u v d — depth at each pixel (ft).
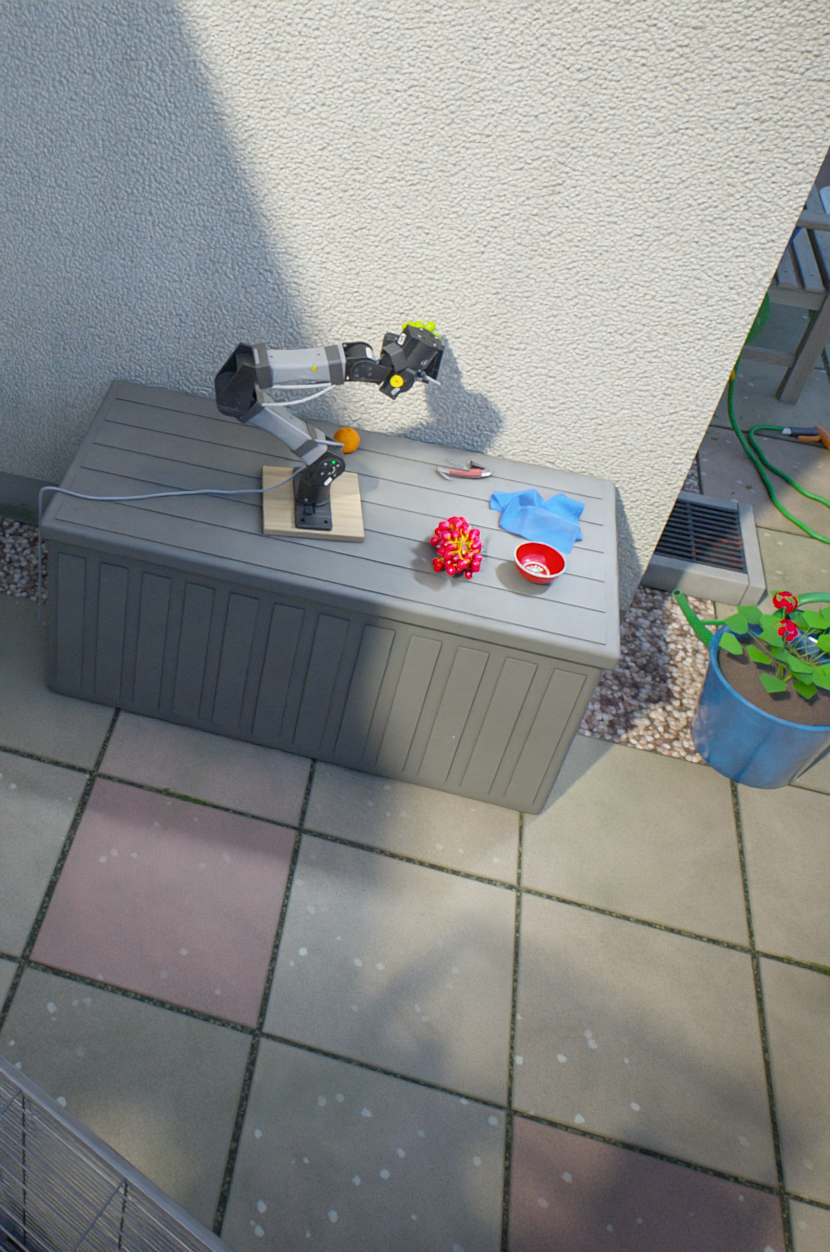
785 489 11.827
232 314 9.116
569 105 7.537
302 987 7.762
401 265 8.493
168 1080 7.283
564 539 8.360
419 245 8.367
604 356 8.472
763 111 7.246
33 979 7.729
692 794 9.030
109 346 9.608
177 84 8.167
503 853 8.574
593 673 7.815
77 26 8.122
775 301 12.371
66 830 8.574
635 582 9.539
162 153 8.497
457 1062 7.437
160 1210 3.102
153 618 8.638
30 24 8.206
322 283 8.750
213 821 8.679
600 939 8.101
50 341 9.741
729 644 8.665
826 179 17.197
